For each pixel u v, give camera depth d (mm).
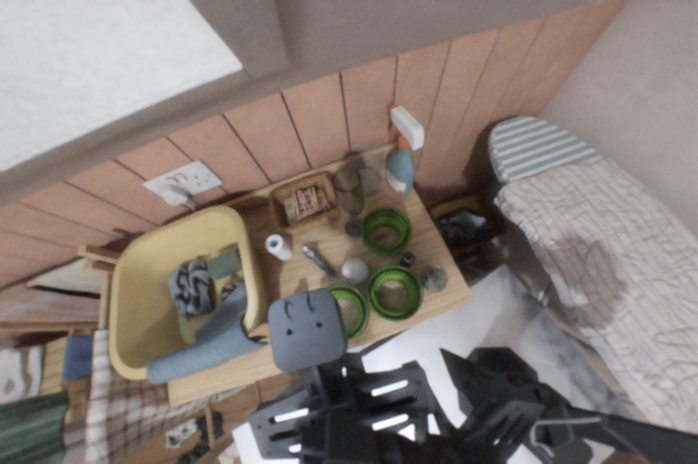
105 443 342
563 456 392
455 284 503
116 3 174
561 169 546
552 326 528
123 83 200
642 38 434
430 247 543
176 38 194
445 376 519
